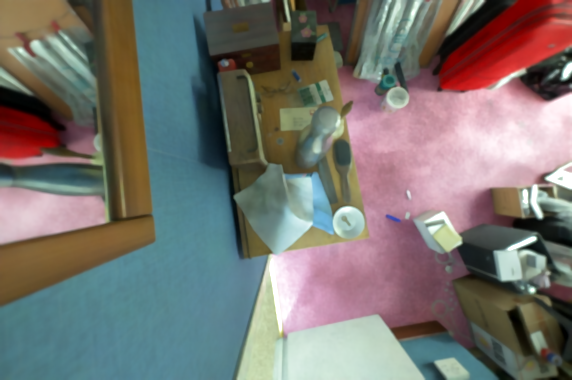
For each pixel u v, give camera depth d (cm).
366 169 138.4
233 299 41.4
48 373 11.0
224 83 37.2
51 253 10.8
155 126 24.4
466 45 114.9
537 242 108.2
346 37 147.9
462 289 123.5
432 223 122.9
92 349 13.4
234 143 36.1
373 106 142.9
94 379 13.3
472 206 136.5
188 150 32.1
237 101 36.9
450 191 137.4
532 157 140.2
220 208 42.4
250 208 50.2
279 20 138.3
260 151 37.3
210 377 27.6
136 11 24.3
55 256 11.0
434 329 121.9
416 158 139.4
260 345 126.9
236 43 43.9
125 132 17.5
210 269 33.0
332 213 50.4
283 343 123.3
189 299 25.6
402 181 137.7
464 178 138.5
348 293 130.5
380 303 130.0
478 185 137.9
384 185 137.6
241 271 50.2
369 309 129.7
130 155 17.6
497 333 107.4
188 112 34.4
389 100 130.8
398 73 135.3
